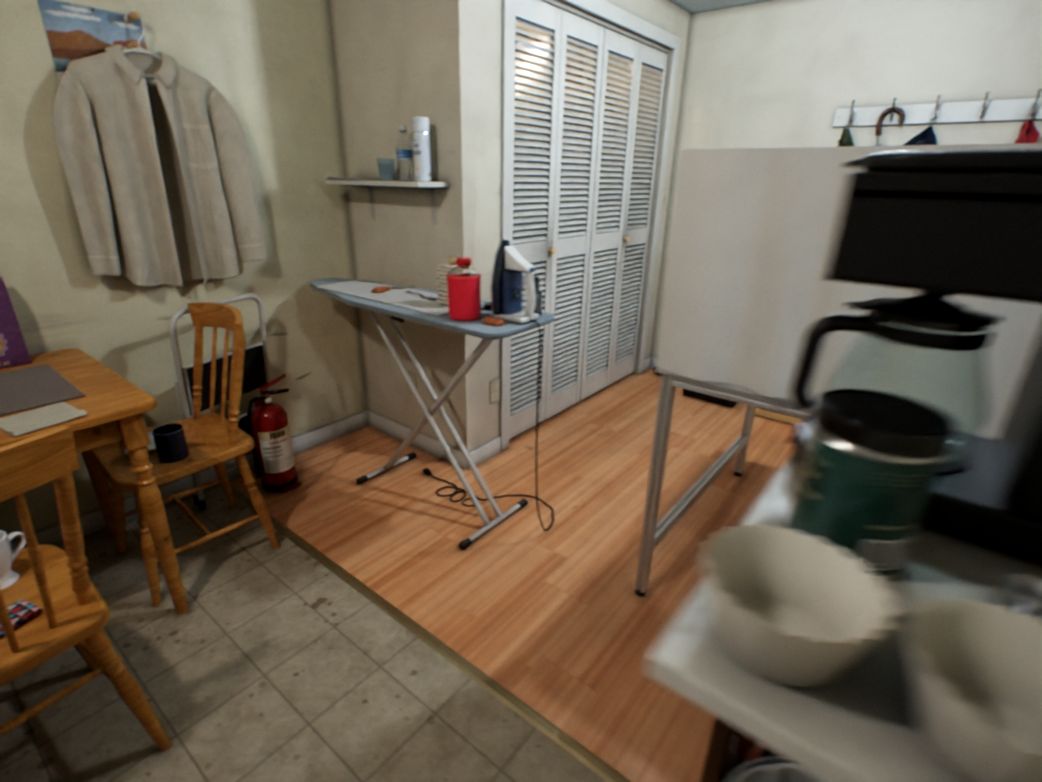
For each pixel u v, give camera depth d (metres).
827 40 2.845
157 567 1.735
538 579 1.897
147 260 1.957
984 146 0.966
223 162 2.074
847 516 0.429
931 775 0.296
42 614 1.130
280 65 2.220
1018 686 0.331
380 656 1.583
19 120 1.667
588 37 2.548
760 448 2.852
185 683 1.489
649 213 3.480
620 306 3.495
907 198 0.440
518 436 2.939
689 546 2.080
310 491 2.398
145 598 1.783
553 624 1.707
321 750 1.322
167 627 1.671
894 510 0.415
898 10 2.640
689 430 3.043
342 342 2.790
